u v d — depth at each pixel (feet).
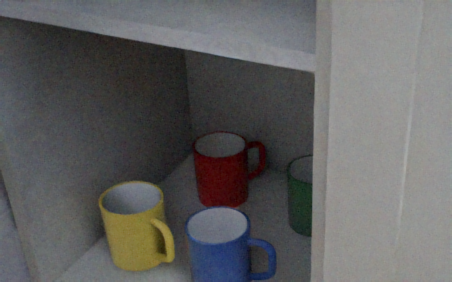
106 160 3.136
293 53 1.984
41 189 2.759
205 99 3.698
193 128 3.829
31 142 2.647
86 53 2.842
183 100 3.682
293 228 3.309
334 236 2.156
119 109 3.147
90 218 3.115
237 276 2.859
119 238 2.927
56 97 2.727
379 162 1.958
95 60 2.907
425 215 2.033
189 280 3.008
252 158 3.802
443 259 2.096
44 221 2.819
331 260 2.212
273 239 3.274
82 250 3.110
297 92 3.487
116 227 2.895
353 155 1.975
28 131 2.619
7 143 2.528
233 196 3.414
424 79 1.810
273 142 3.698
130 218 2.864
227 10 2.231
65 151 2.850
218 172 3.310
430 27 1.732
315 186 2.157
